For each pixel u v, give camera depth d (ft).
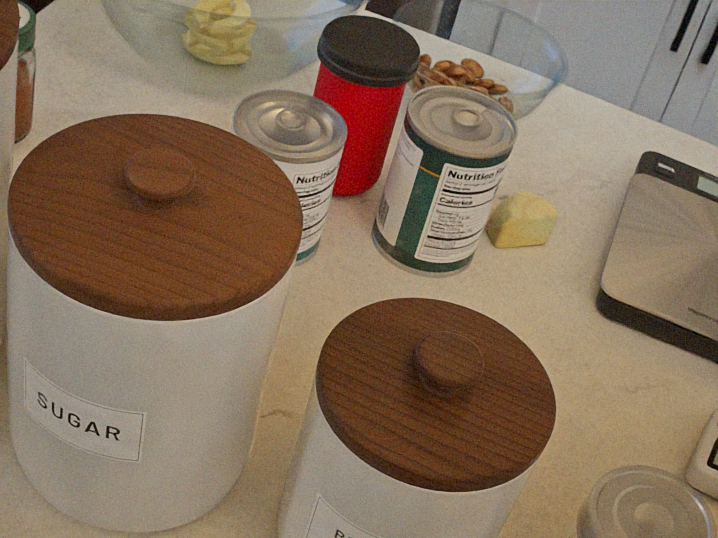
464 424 1.759
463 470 1.698
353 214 2.840
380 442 1.705
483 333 1.917
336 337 1.845
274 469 2.230
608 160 3.251
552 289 2.789
